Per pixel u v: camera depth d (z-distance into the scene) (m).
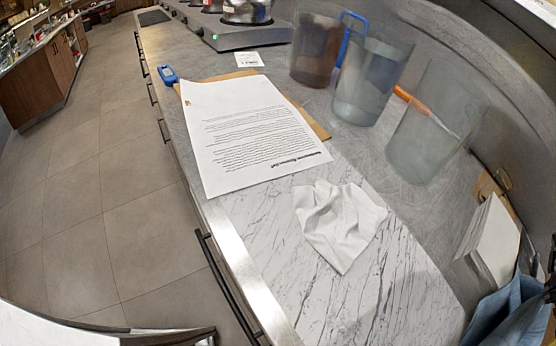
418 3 0.370
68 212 1.129
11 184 1.161
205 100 0.413
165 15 0.960
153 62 0.549
